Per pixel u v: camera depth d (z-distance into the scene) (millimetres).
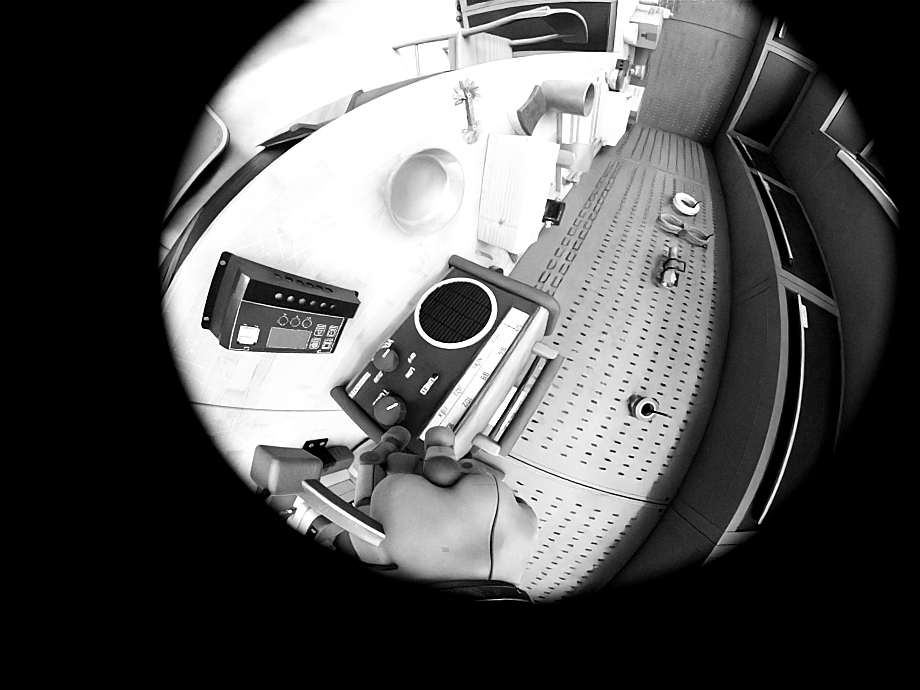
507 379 243
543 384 278
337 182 145
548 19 457
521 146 281
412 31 567
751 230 539
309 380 166
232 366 81
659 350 489
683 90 914
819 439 141
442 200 265
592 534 241
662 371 459
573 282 612
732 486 176
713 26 466
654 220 731
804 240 426
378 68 592
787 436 178
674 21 555
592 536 237
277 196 101
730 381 384
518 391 320
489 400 219
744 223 593
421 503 54
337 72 461
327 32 301
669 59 784
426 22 576
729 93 758
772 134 693
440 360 240
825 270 358
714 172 932
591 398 443
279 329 112
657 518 242
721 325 503
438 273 344
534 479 341
